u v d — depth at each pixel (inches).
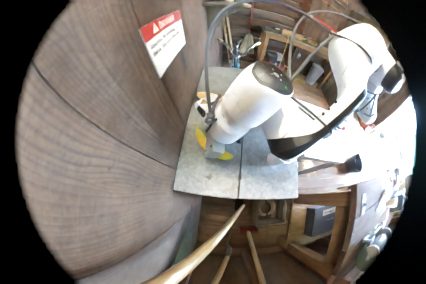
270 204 40.21
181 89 13.93
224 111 7.81
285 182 13.72
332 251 9.13
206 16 17.17
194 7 10.40
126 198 5.81
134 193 6.72
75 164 2.52
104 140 4.31
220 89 20.41
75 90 2.16
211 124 8.83
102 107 3.92
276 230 36.03
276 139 7.98
